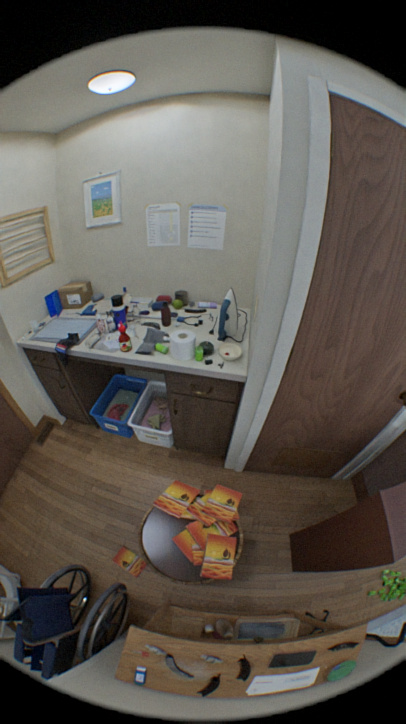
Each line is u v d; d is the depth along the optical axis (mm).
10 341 1063
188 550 677
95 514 1159
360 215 394
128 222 1124
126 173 887
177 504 819
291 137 292
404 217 333
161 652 216
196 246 1184
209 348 974
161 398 1815
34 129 376
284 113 235
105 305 1354
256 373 860
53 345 1049
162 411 1724
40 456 1415
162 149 768
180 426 1287
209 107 529
